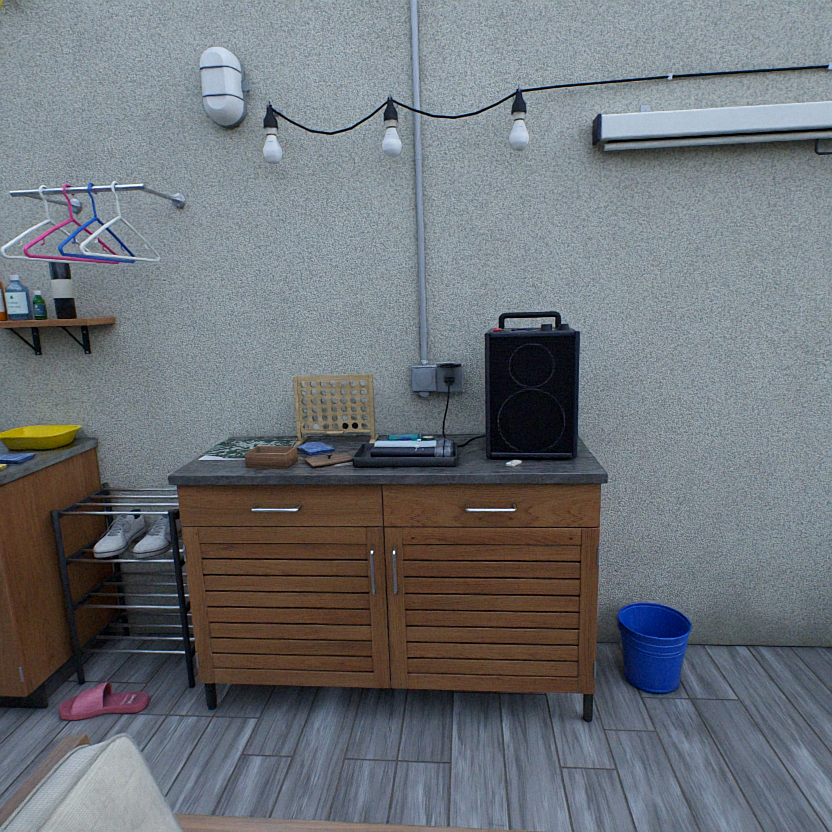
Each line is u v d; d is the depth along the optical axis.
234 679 1.811
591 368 1.980
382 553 1.685
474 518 1.640
